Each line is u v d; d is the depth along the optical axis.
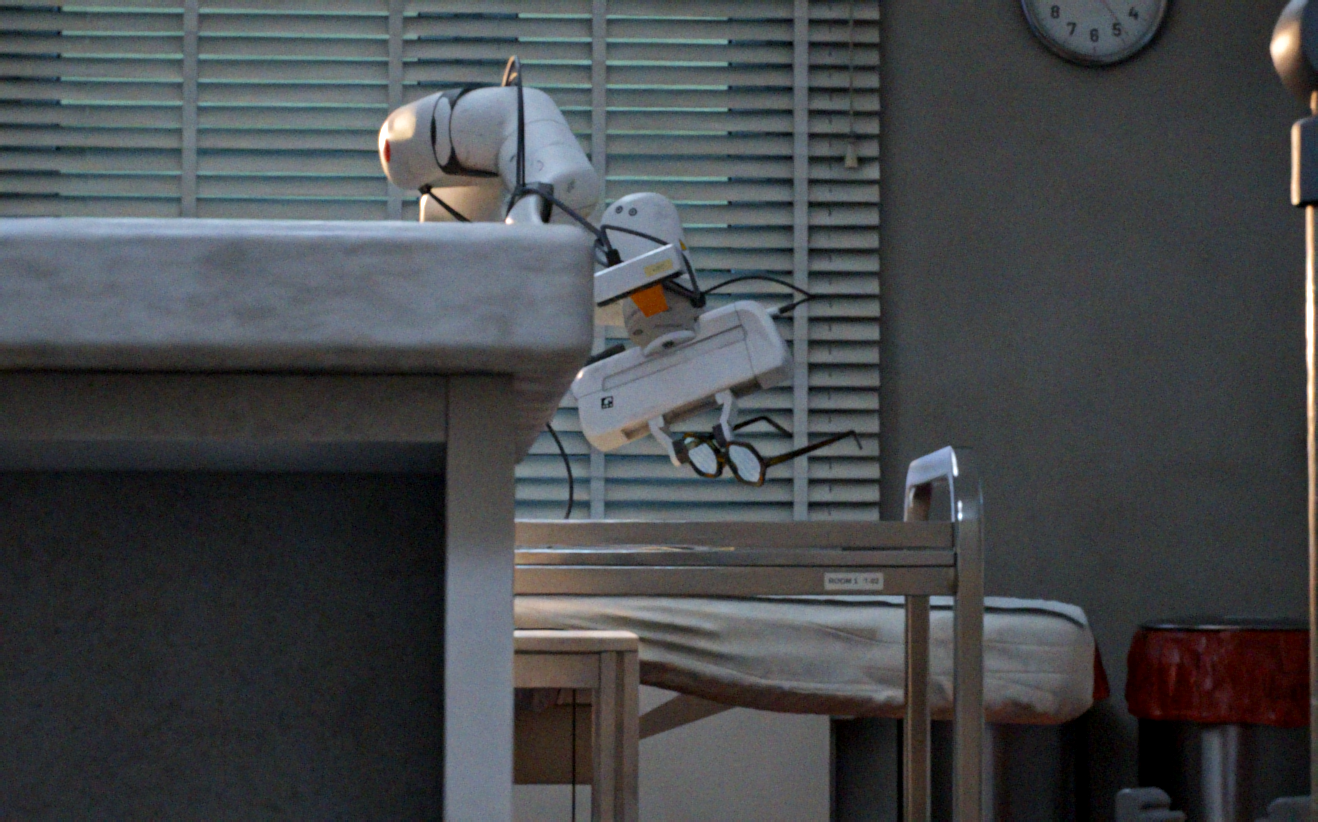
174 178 5.990
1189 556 6.150
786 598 3.916
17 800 1.095
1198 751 5.756
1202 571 6.151
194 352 0.841
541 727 3.924
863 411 6.066
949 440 6.131
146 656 1.100
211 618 1.102
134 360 0.842
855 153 6.037
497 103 3.260
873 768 6.088
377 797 1.103
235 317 0.841
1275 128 6.206
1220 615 5.861
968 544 2.792
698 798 5.863
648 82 6.045
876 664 3.882
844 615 3.891
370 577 1.107
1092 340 6.160
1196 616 5.866
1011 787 5.699
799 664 3.878
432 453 0.947
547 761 3.922
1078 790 5.772
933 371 6.136
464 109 3.243
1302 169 1.183
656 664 3.861
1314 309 1.183
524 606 3.865
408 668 1.106
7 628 1.097
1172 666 5.770
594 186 3.220
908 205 6.149
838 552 2.789
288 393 0.866
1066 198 6.171
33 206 5.959
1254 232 6.192
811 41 6.153
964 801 2.780
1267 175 6.200
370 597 1.106
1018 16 6.183
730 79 6.057
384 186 6.006
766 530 2.805
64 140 5.967
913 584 2.790
